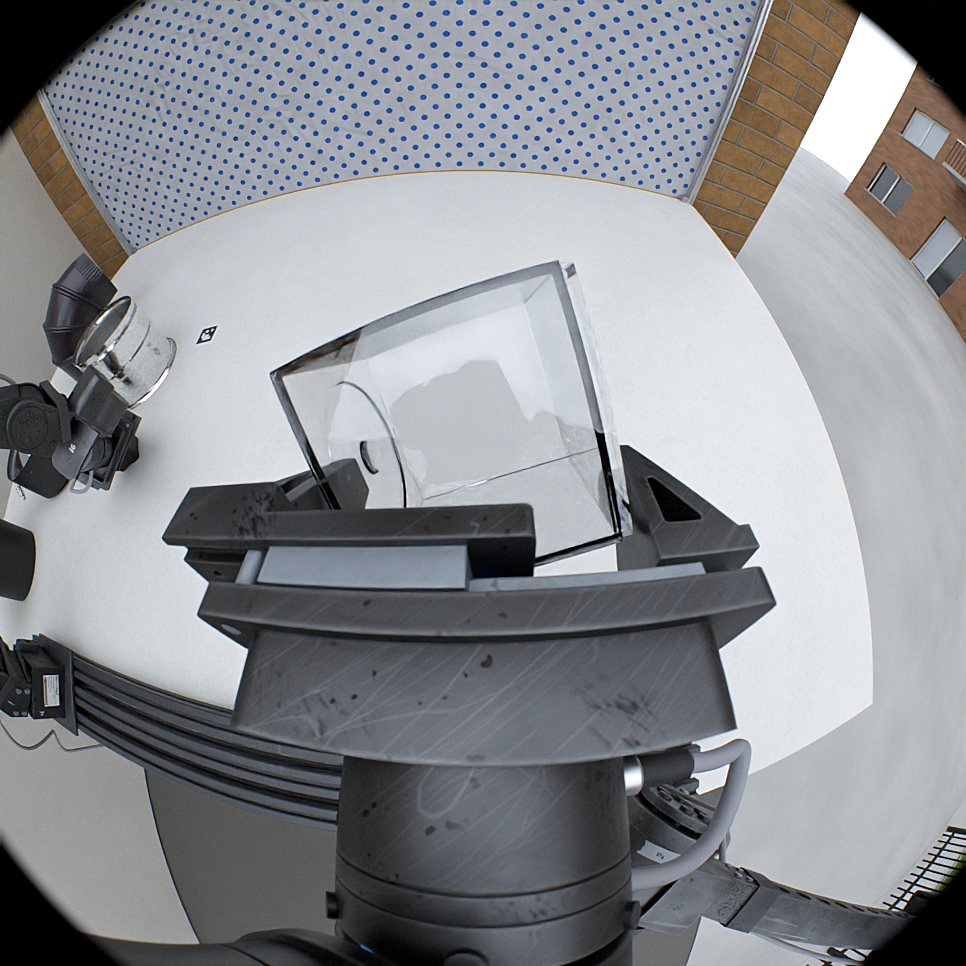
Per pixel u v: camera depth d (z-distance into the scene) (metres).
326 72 0.386
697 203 0.766
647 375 0.474
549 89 0.485
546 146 0.638
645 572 0.060
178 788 0.779
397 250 0.558
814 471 0.437
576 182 0.710
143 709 0.253
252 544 0.062
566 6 0.268
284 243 0.579
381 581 0.056
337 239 0.576
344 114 0.506
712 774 0.290
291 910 0.630
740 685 0.329
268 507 0.068
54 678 0.212
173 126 0.353
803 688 0.322
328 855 0.779
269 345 0.472
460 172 0.704
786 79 0.285
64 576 0.317
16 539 0.273
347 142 0.583
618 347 0.490
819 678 0.326
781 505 0.413
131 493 0.377
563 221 0.618
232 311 0.504
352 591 0.053
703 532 0.085
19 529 0.292
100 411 0.246
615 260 0.575
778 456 0.442
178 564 0.350
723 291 0.575
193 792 0.789
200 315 0.504
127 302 0.368
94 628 0.300
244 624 0.050
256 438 0.415
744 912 0.075
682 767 0.062
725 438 0.445
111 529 0.355
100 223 0.513
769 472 0.431
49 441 0.186
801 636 0.348
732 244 0.878
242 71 0.305
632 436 0.436
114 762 0.626
